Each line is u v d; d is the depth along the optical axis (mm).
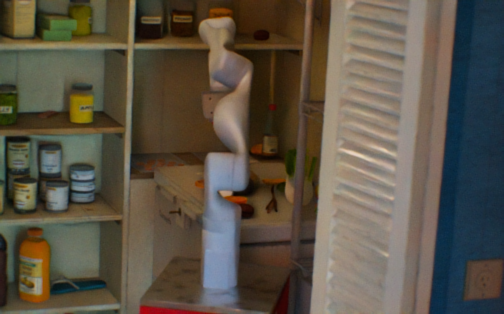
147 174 3969
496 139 2294
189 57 4259
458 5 2198
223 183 2847
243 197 3464
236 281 2927
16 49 3723
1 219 3831
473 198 2306
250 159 4253
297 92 4195
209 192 2848
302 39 4139
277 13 4333
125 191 3955
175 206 3746
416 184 2000
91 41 3849
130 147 3926
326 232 2246
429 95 1971
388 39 2059
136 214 3987
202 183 3688
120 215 3970
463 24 2211
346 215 2204
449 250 2314
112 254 4117
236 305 2785
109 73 4078
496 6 2228
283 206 3510
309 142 4112
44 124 3883
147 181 3974
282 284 2955
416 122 1973
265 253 3331
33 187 3899
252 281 2966
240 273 3024
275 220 3353
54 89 4113
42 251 3966
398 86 2043
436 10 1940
